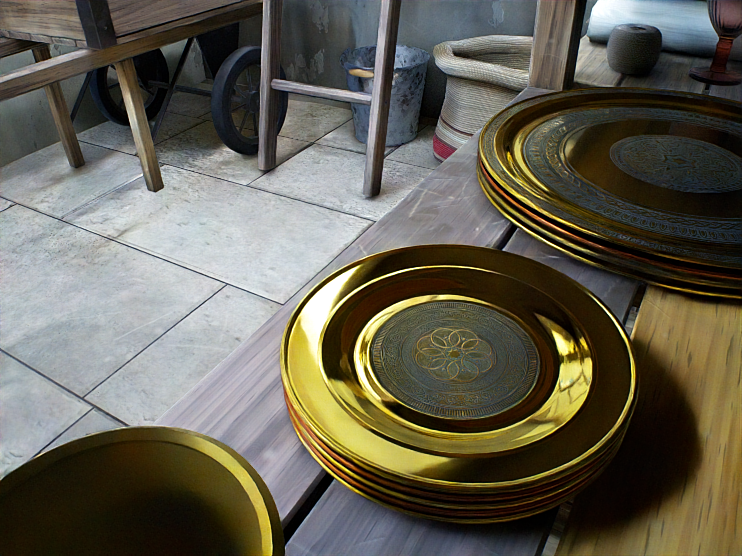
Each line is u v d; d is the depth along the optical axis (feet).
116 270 4.616
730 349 1.280
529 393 1.075
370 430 0.985
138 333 3.988
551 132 2.071
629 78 2.852
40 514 0.628
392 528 0.962
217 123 5.752
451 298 1.311
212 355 3.792
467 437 0.992
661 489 1.002
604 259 1.473
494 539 0.940
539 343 1.184
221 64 6.004
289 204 5.418
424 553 0.925
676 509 0.970
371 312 1.273
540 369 1.125
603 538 0.933
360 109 6.258
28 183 5.963
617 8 3.207
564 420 0.991
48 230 5.162
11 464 3.118
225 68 5.605
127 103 5.176
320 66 7.441
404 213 1.809
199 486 0.653
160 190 5.727
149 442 0.668
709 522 0.947
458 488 0.870
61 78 4.493
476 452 0.942
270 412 1.173
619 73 2.918
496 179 1.718
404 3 6.427
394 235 1.706
